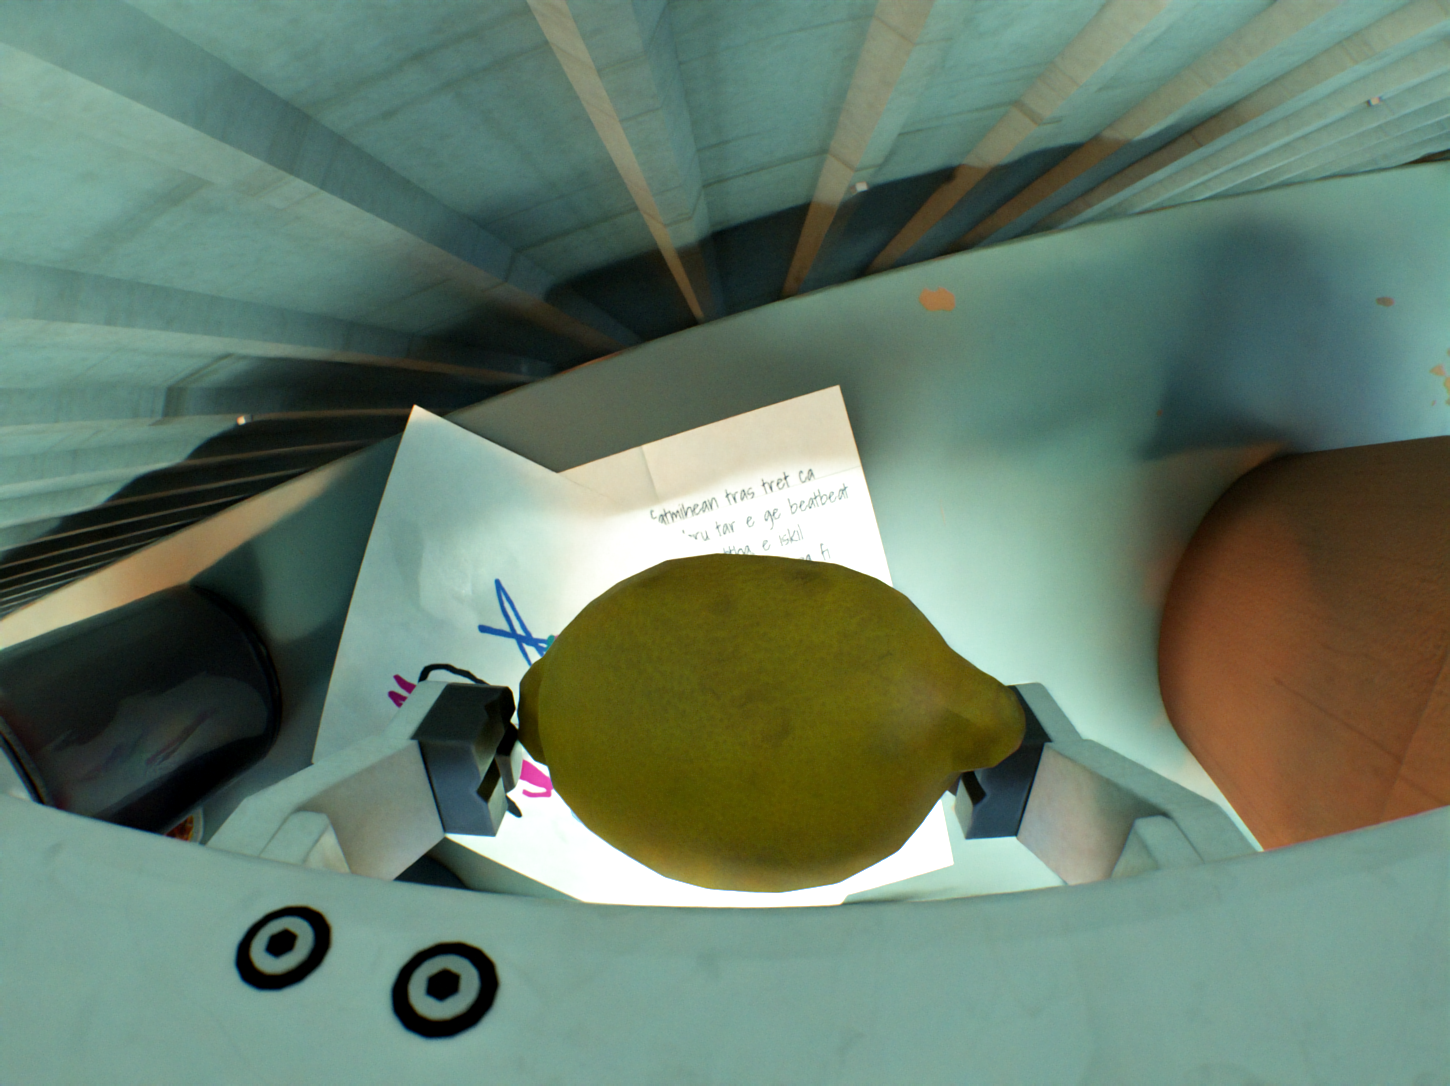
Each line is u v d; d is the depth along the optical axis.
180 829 0.220
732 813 0.070
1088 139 0.327
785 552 0.205
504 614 0.211
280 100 0.115
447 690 0.094
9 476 0.230
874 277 0.190
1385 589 0.106
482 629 0.213
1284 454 0.193
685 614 0.078
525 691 0.098
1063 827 0.079
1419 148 0.446
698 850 0.073
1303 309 0.184
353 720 0.221
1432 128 0.373
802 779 0.068
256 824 0.063
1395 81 0.241
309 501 0.207
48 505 0.313
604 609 0.086
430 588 0.211
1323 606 0.123
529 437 0.201
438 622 0.213
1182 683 0.186
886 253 0.548
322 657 0.218
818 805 0.069
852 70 0.193
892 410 0.197
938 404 0.196
